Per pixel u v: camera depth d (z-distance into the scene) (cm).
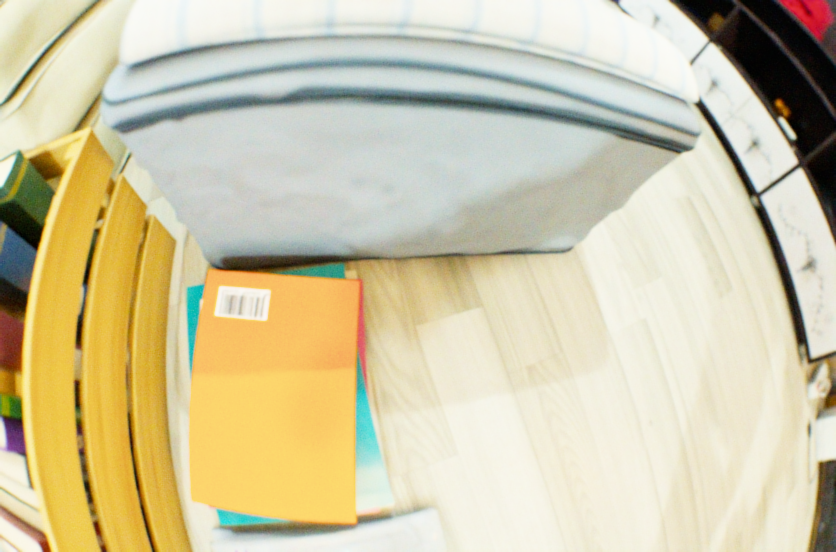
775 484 45.4
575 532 35.9
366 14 15.3
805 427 55.4
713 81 83.1
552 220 38.2
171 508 24.4
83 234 18.3
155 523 20.2
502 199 33.0
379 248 39.1
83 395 16.4
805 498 46.1
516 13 17.0
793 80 69.2
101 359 19.8
